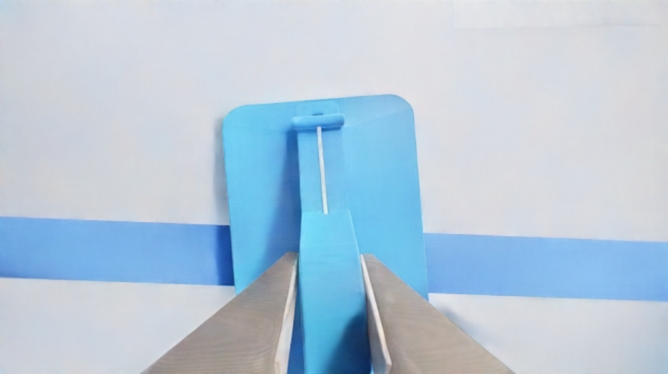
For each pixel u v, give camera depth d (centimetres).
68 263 17.6
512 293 17.9
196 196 17.7
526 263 18.0
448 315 17.9
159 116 17.7
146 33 17.6
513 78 17.9
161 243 17.7
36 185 17.6
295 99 17.8
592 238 18.0
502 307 18.0
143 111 17.7
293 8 17.8
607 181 18.0
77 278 17.6
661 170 18.1
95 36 17.6
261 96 17.7
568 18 17.9
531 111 17.9
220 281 17.7
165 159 17.7
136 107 17.7
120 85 17.6
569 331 18.0
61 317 17.6
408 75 17.8
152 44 17.7
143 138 17.7
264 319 8.8
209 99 17.7
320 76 17.8
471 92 17.9
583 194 18.0
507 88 17.9
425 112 17.9
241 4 17.7
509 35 17.9
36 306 17.6
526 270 18.0
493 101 17.9
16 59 17.6
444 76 17.9
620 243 18.0
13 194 17.6
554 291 18.0
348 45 17.8
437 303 17.9
